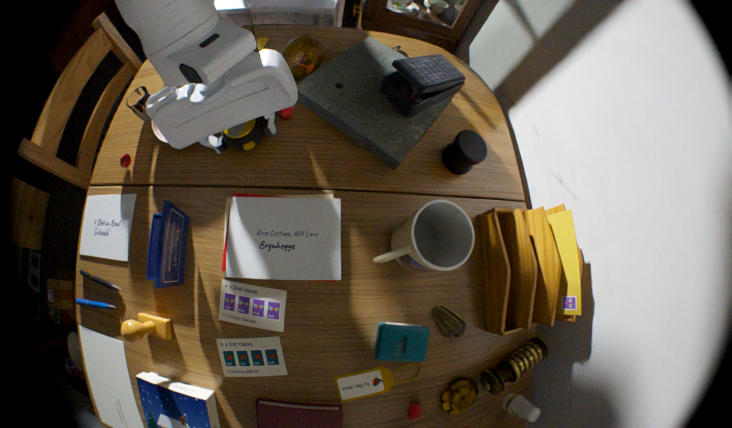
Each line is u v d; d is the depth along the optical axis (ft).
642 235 0.653
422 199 1.205
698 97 0.286
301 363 0.873
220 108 0.760
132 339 0.514
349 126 1.125
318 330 0.932
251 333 0.858
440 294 1.095
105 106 0.928
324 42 1.374
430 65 1.121
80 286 0.593
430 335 1.030
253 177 1.039
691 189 0.400
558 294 0.949
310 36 1.031
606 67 0.744
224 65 0.492
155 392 0.544
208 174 0.986
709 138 0.279
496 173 1.374
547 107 1.235
